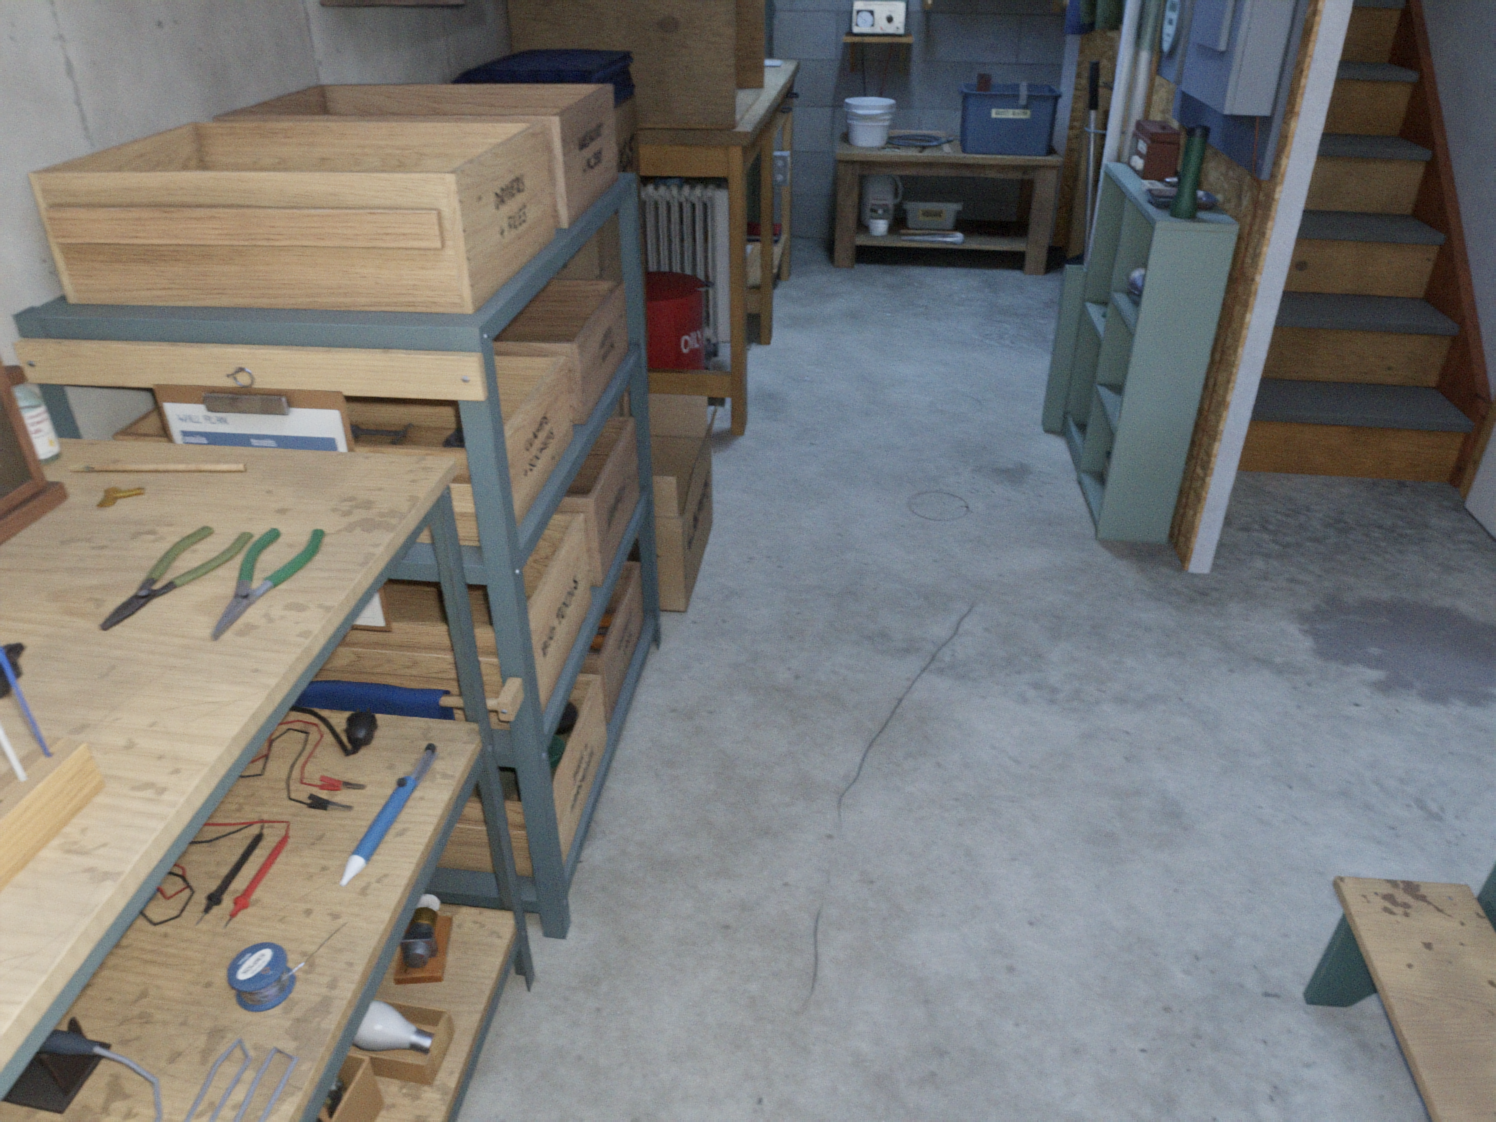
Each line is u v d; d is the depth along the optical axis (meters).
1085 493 2.799
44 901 0.605
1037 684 2.148
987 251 4.932
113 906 0.614
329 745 1.255
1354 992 1.475
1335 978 1.464
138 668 0.798
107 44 1.276
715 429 3.217
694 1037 1.469
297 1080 0.886
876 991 1.532
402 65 2.093
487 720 1.285
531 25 2.654
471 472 1.194
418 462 1.102
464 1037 1.304
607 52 2.486
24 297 1.179
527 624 1.331
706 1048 1.454
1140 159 2.602
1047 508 2.786
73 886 0.615
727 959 1.582
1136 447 2.502
